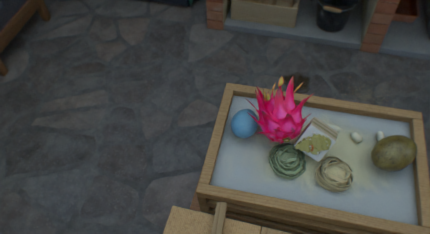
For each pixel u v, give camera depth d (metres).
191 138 1.797
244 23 2.215
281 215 0.798
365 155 0.839
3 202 1.628
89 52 2.166
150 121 1.863
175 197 1.620
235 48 2.154
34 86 2.024
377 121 0.893
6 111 1.926
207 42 2.188
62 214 1.588
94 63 2.113
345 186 0.779
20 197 1.640
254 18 2.194
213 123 1.847
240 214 0.857
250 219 0.850
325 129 0.798
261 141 0.869
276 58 2.096
